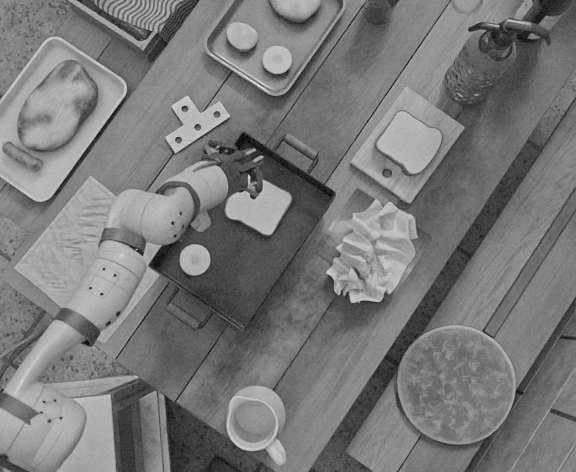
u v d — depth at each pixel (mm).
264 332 1471
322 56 1539
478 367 1727
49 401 884
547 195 1792
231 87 1533
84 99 1792
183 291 1483
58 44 1841
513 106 1520
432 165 1491
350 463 2154
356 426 2167
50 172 1811
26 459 872
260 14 1549
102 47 1851
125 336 1474
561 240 1778
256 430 1442
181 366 1466
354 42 1542
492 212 2239
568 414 1563
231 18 1547
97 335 952
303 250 1490
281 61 1520
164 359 1468
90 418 1460
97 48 1851
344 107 1525
